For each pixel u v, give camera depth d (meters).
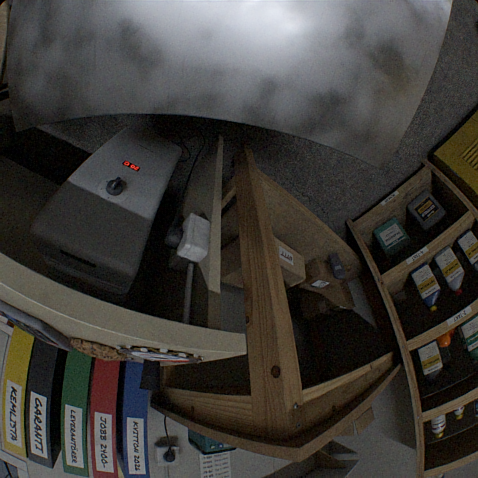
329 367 1.132
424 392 0.534
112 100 0.148
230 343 0.195
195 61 0.134
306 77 0.149
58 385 0.231
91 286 0.374
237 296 1.108
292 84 0.157
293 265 0.750
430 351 0.515
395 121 0.174
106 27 0.080
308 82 0.154
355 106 0.169
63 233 0.237
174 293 0.386
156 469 0.323
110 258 0.284
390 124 0.179
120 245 0.309
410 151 0.710
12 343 0.166
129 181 0.399
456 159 0.504
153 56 0.122
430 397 0.459
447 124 0.526
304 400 0.218
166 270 0.514
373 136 0.196
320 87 0.157
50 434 0.117
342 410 0.240
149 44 0.111
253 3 0.088
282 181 0.883
